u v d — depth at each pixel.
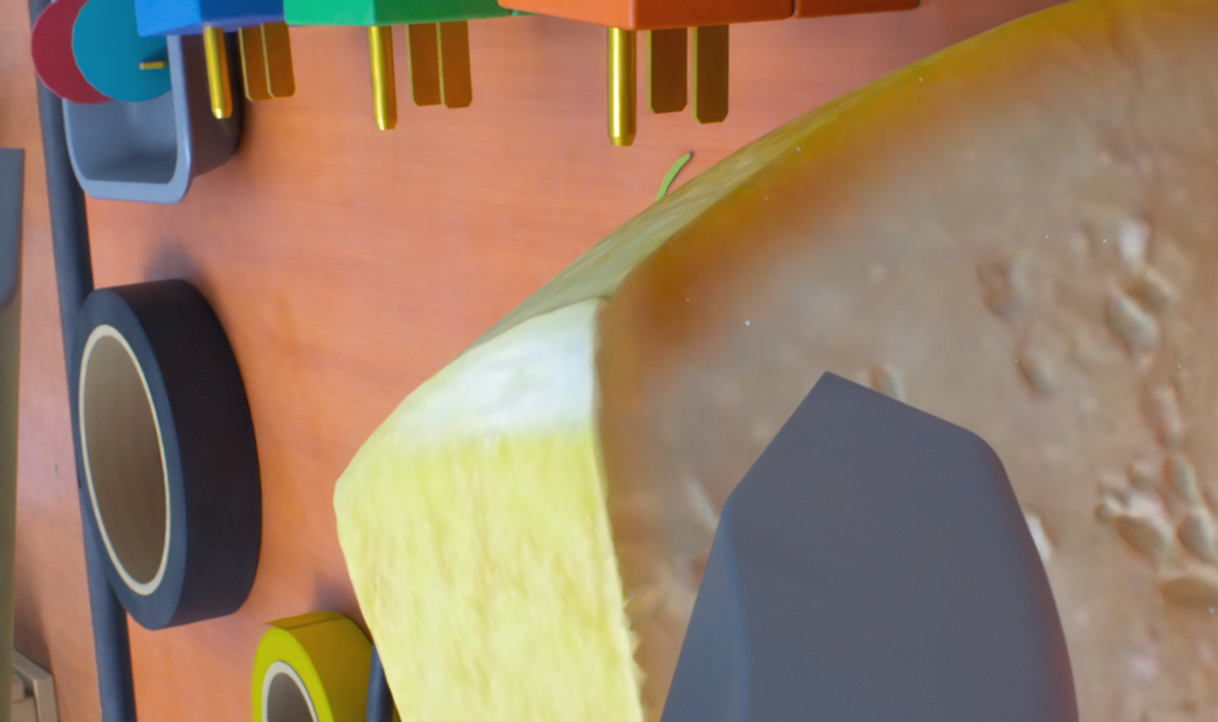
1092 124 0.252
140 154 0.659
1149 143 0.257
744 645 0.116
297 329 0.581
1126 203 0.254
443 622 0.255
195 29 0.487
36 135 0.774
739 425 0.226
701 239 0.226
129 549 0.679
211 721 0.691
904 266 0.238
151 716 0.747
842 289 0.234
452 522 0.249
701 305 0.225
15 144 0.799
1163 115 0.258
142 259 0.688
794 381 0.230
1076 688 0.244
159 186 0.596
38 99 0.767
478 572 0.245
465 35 0.412
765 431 0.228
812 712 0.112
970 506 0.137
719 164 0.253
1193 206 0.259
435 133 0.492
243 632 0.652
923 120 0.241
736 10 0.319
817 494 0.133
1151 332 0.254
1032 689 0.119
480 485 0.241
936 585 0.127
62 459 0.802
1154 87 0.258
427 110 0.494
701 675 0.126
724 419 0.226
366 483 0.271
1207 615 0.255
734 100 0.385
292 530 0.605
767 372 0.229
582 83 0.431
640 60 0.410
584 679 0.226
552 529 0.228
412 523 0.259
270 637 0.578
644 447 0.220
